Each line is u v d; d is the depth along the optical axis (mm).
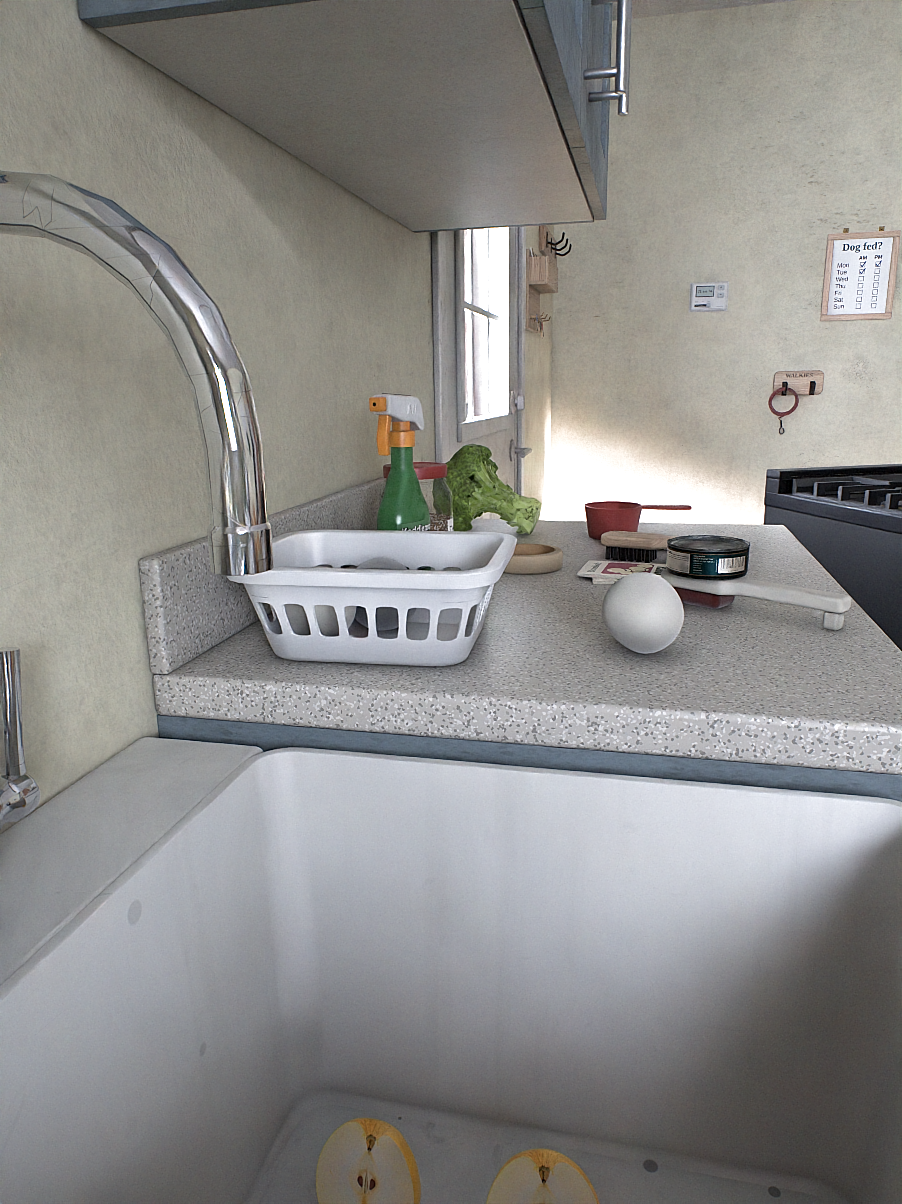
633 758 632
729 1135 638
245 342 856
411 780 642
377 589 684
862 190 3024
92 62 610
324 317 1057
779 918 597
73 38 589
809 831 580
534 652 752
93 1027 457
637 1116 653
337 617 704
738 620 843
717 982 617
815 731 592
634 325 3311
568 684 670
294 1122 690
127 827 547
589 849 620
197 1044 559
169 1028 528
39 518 577
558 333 3383
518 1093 674
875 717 594
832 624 801
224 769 629
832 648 750
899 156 2973
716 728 608
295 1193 630
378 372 1273
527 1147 665
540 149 931
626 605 713
